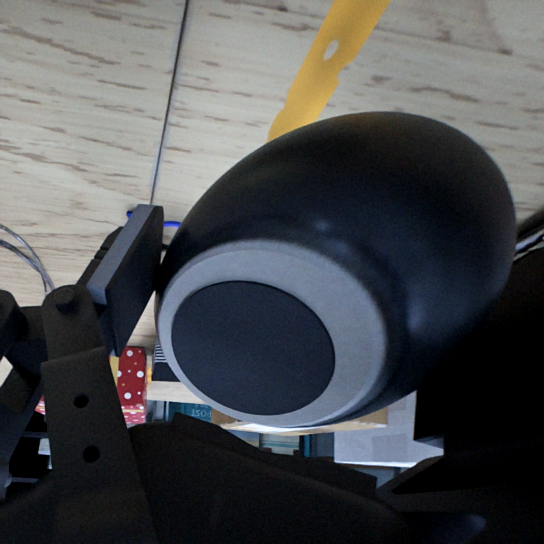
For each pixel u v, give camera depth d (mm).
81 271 183
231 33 78
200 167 114
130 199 130
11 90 94
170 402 2167
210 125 100
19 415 61
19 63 87
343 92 89
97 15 77
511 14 72
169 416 2169
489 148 101
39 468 2562
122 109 97
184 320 70
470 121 94
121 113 98
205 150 108
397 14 73
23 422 64
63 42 82
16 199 134
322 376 54
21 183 126
